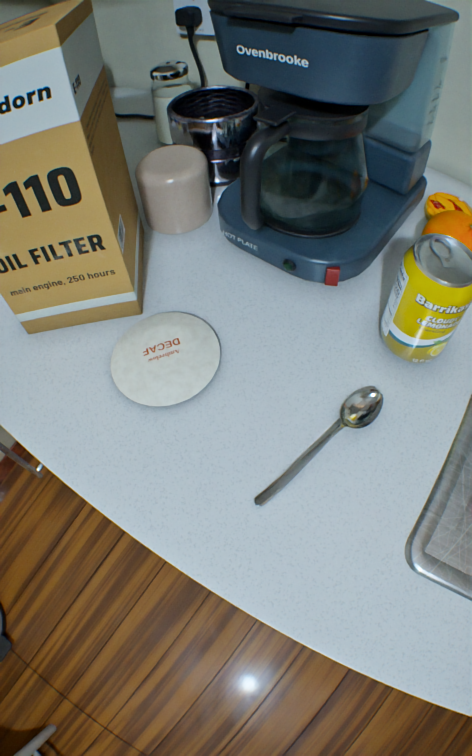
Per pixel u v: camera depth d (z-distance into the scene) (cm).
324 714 93.5
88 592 111.8
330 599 30.1
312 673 100.0
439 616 28.7
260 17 20.9
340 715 93.0
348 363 39.5
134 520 33.4
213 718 94.0
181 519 33.4
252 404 37.9
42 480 128.0
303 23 21.1
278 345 40.6
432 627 28.3
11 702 92.2
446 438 35.8
